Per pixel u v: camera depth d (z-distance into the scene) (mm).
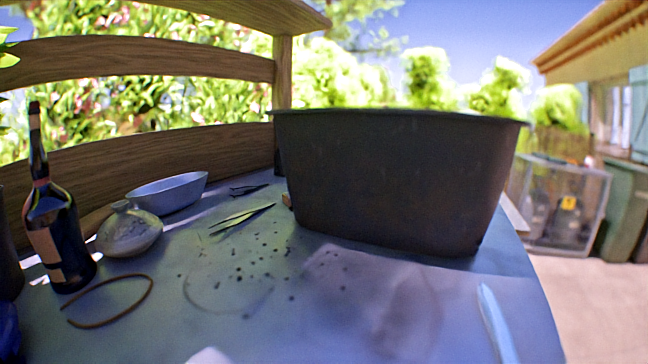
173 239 202
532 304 108
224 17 361
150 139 292
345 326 120
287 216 279
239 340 102
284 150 217
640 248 629
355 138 180
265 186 403
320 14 423
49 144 304
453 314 120
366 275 170
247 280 157
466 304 127
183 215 263
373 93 3055
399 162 171
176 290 132
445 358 89
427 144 156
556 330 78
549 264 1169
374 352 100
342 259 192
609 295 606
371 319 125
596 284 763
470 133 139
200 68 352
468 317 115
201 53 344
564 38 2096
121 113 635
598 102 1883
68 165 164
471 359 83
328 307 136
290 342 106
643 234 622
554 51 2718
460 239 168
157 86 668
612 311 484
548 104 1583
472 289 140
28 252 83
